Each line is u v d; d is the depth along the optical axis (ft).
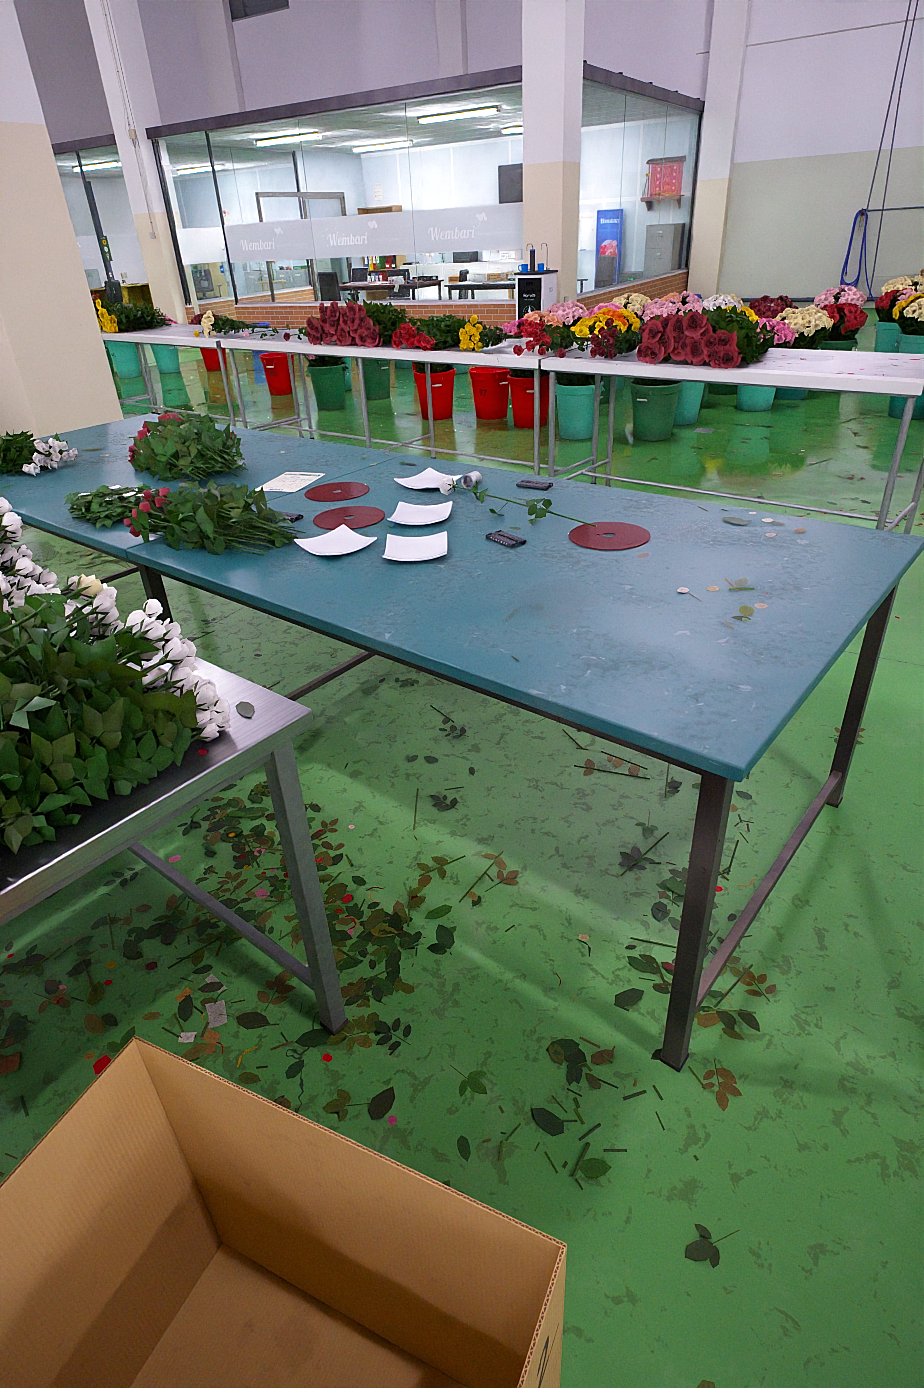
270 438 10.015
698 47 38.886
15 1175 2.885
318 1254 3.681
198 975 5.875
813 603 5.001
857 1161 4.480
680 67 39.632
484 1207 2.692
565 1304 3.965
